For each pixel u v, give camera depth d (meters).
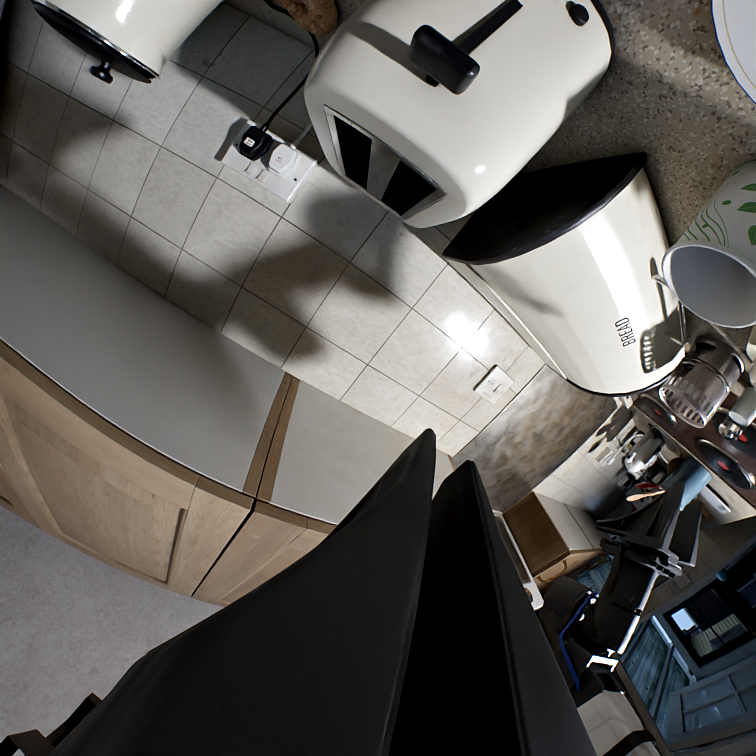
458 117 0.096
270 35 0.214
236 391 0.380
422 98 0.091
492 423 0.679
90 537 0.286
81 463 0.192
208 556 0.308
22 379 0.127
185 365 0.337
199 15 0.098
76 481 0.205
